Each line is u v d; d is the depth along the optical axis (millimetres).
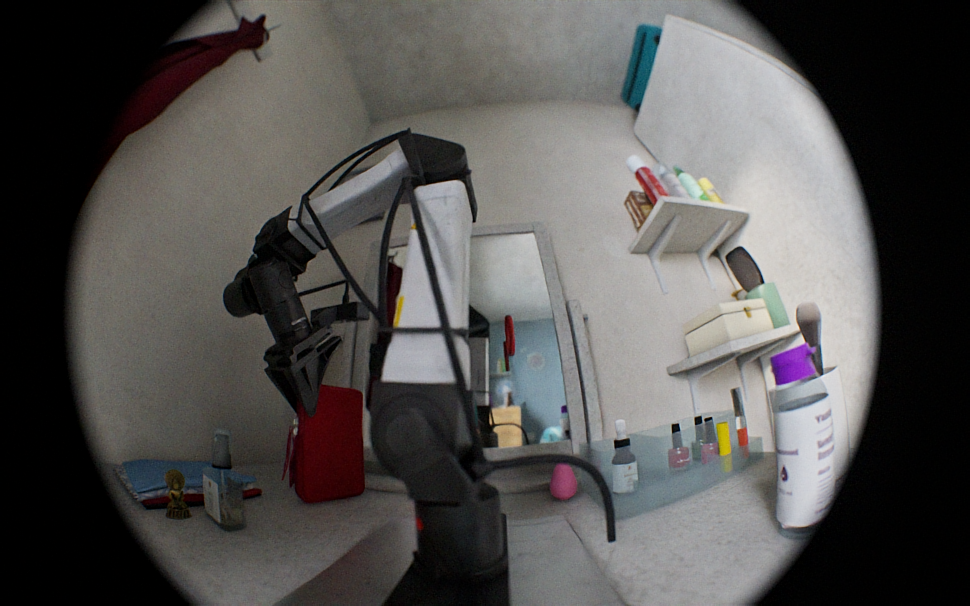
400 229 688
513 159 781
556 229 633
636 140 818
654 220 456
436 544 112
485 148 826
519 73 879
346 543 158
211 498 117
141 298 179
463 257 214
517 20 624
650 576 80
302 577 91
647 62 548
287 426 484
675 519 136
